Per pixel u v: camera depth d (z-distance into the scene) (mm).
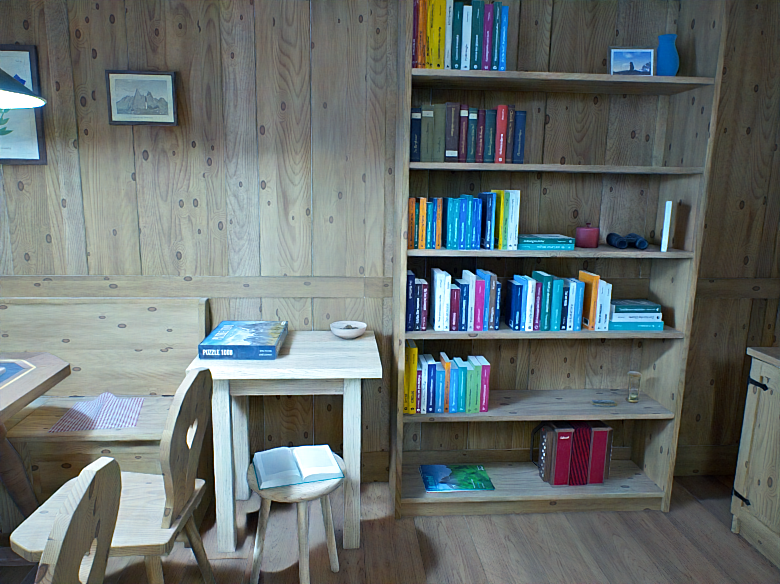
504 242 2238
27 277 2380
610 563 2127
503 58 2102
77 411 2251
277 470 1787
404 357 2248
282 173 2386
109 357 2413
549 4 2334
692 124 2266
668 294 2429
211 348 2059
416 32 2065
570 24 2354
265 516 1909
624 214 2524
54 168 2318
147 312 2414
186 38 2261
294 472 1773
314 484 1762
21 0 2194
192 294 2442
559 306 2295
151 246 2404
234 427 2439
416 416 2311
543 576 2050
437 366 2365
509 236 2225
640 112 2444
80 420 2169
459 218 2200
